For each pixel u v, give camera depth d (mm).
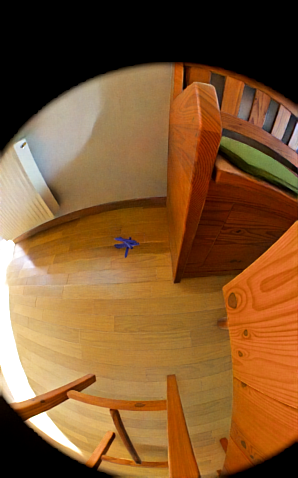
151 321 459
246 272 144
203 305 493
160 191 649
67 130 162
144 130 302
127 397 316
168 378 338
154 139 353
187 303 494
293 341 62
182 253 302
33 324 374
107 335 422
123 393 322
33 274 494
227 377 365
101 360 374
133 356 397
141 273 538
